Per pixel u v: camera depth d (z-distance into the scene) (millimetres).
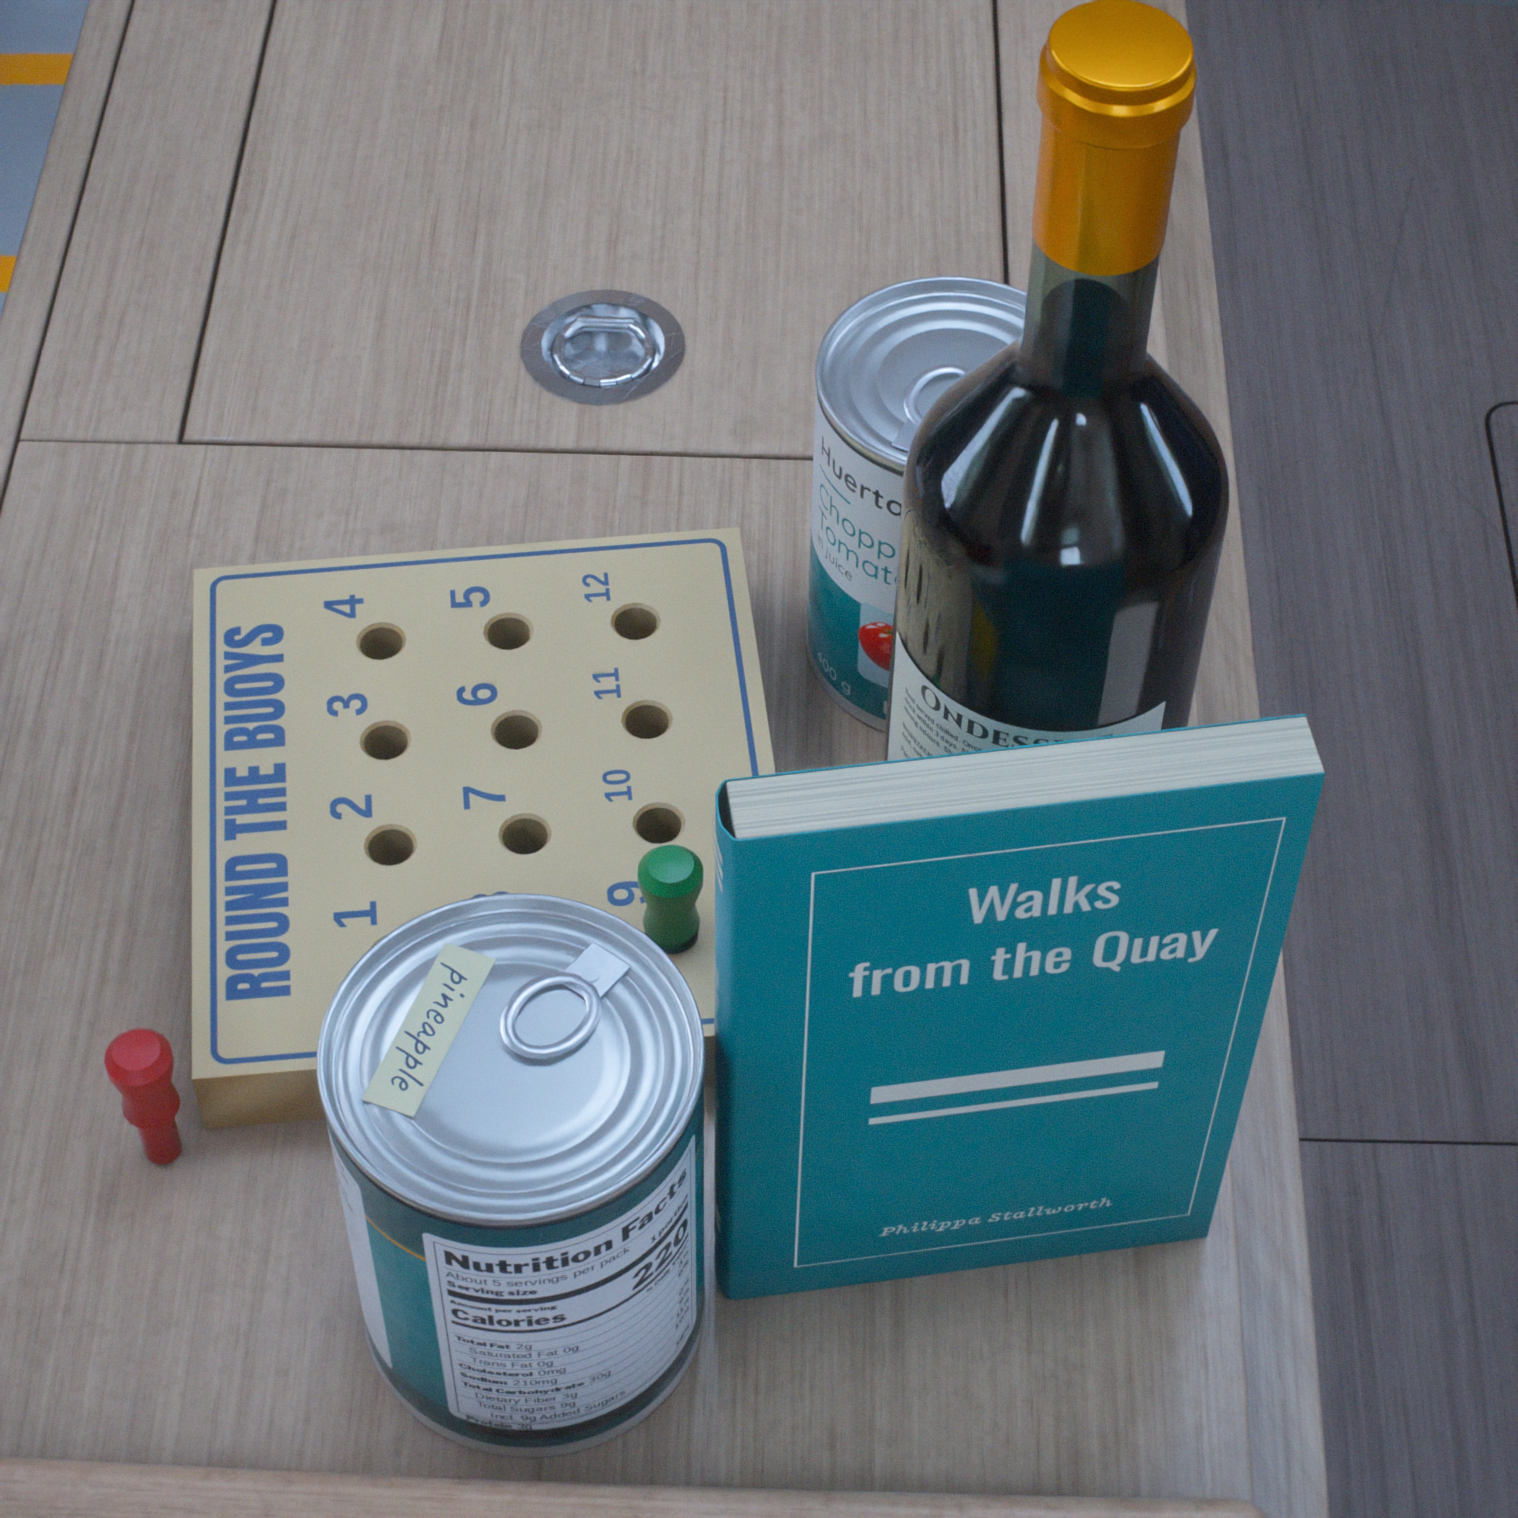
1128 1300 765
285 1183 784
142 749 873
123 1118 796
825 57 1070
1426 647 1850
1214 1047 705
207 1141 792
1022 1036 689
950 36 1078
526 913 702
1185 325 1021
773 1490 710
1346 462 1948
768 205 1021
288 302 990
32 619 904
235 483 939
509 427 954
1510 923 1722
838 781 626
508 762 841
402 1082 672
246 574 883
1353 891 1735
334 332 981
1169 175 621
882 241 1010
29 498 935
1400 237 2084
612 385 968
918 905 643
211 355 974
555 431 954
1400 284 2054
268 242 1008
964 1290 766
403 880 815
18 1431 739
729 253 1005
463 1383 711
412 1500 706
